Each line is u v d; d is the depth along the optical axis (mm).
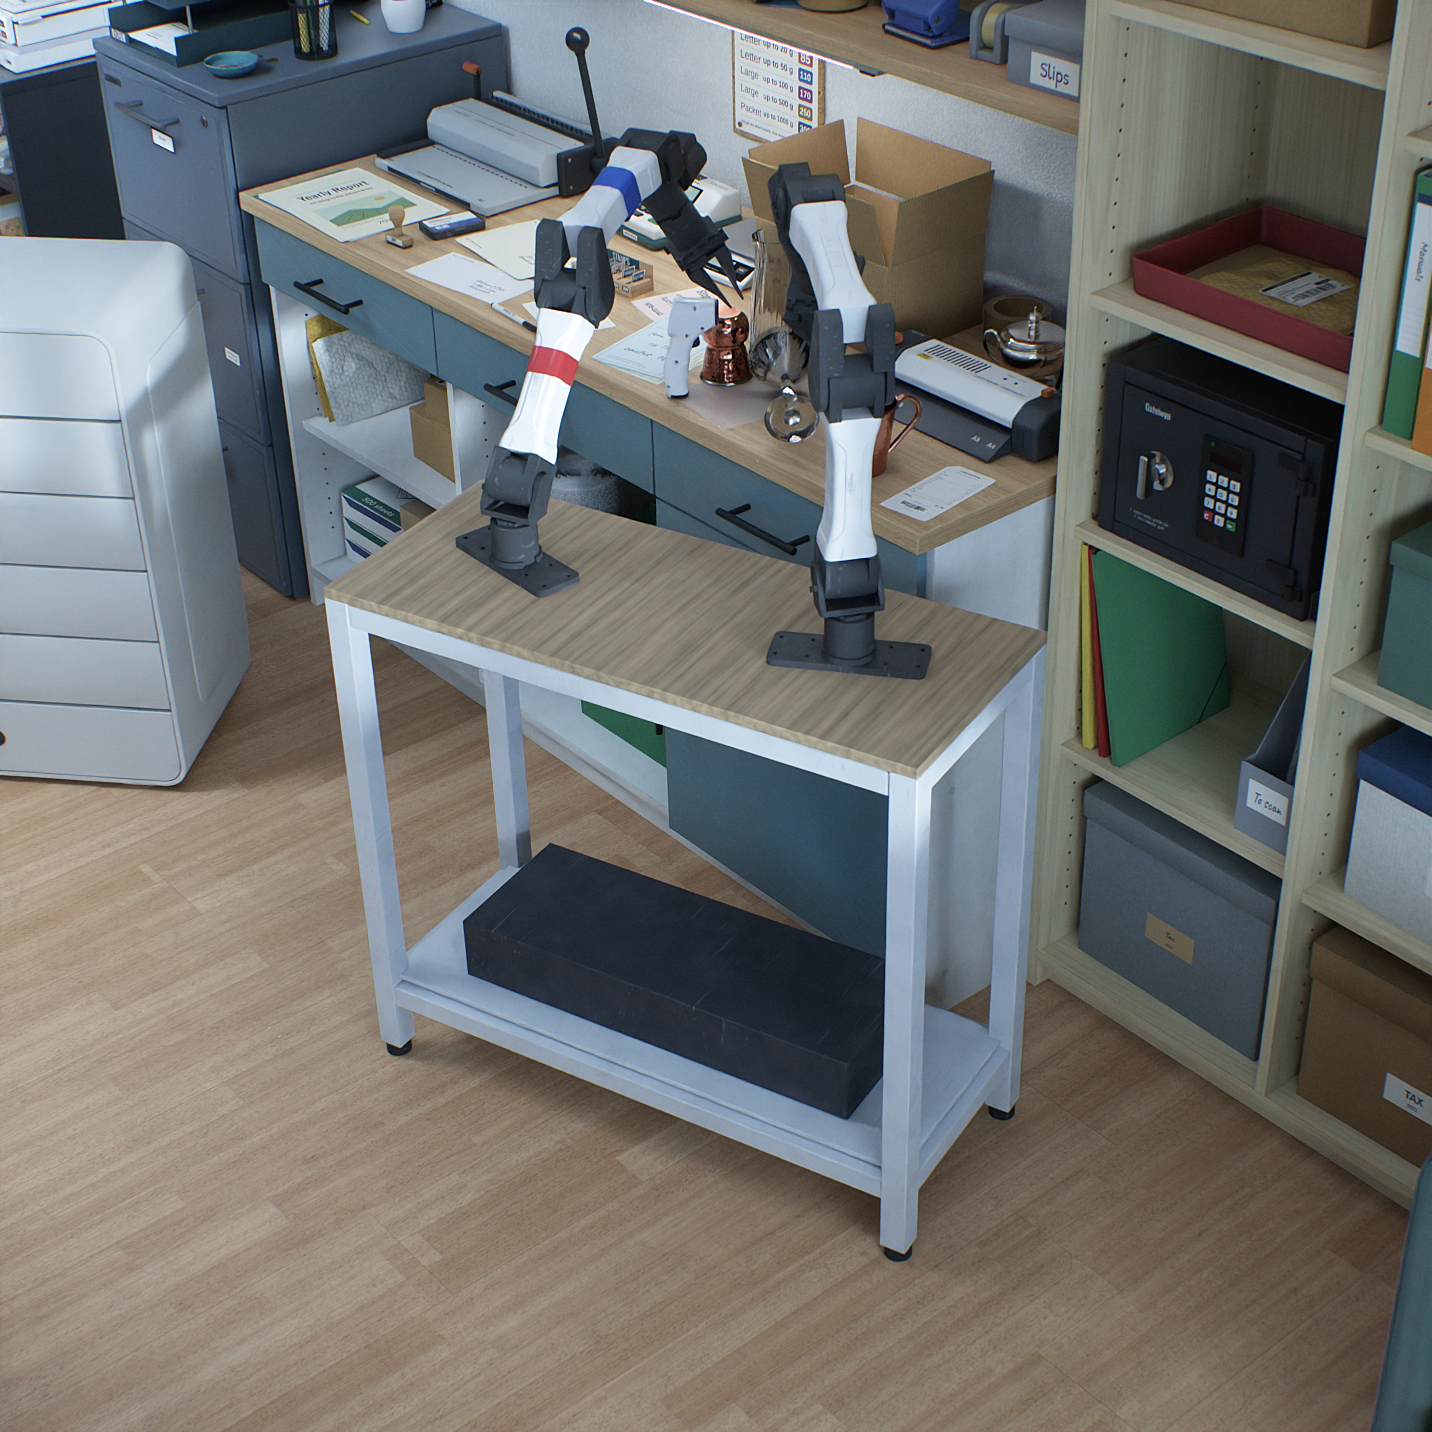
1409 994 3146
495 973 3498
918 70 3306
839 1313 3158
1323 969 3250
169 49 4435
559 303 3179
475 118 4353
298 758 4307
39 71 5376
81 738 4189
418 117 4510
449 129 4361
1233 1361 3072
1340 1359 3070
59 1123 3508
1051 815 3550
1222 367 3118
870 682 2951
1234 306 2970
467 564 3230
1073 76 3145
